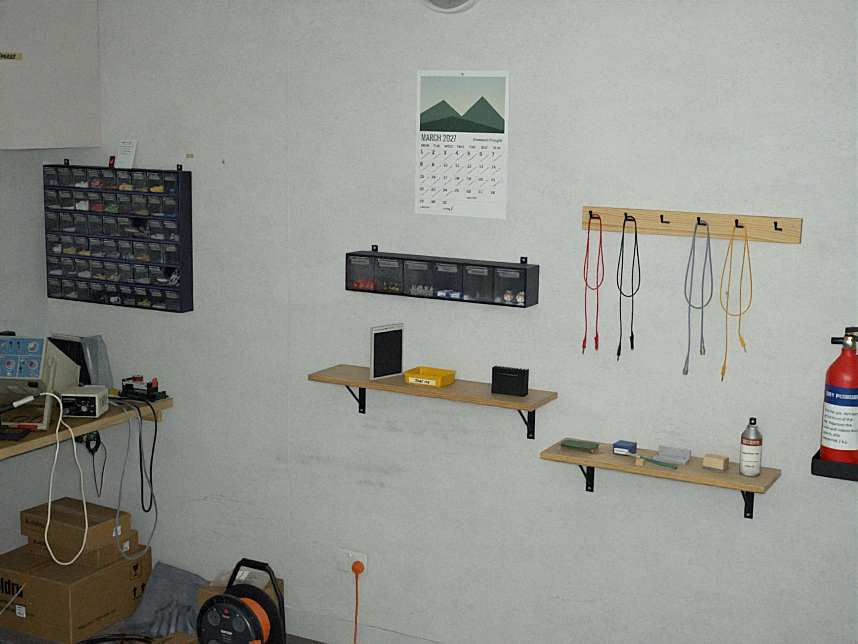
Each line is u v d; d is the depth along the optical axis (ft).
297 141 12.923
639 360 11.515
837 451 10.402
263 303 13.421
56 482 15.264
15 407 12.463
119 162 13.952
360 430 13.069
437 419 12.614
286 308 13.289
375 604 13.297
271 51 12.914
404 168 12.379
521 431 12.189
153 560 14.699
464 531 12.653
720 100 10.827
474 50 11.845
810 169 10.556
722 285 11.051
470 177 12.037
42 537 14.013
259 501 13.832
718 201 10.961
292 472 13.562
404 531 12.992
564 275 11.743
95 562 13.845
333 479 13.320
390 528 13.069
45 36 13.262
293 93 12.862
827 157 10.477
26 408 13.592
